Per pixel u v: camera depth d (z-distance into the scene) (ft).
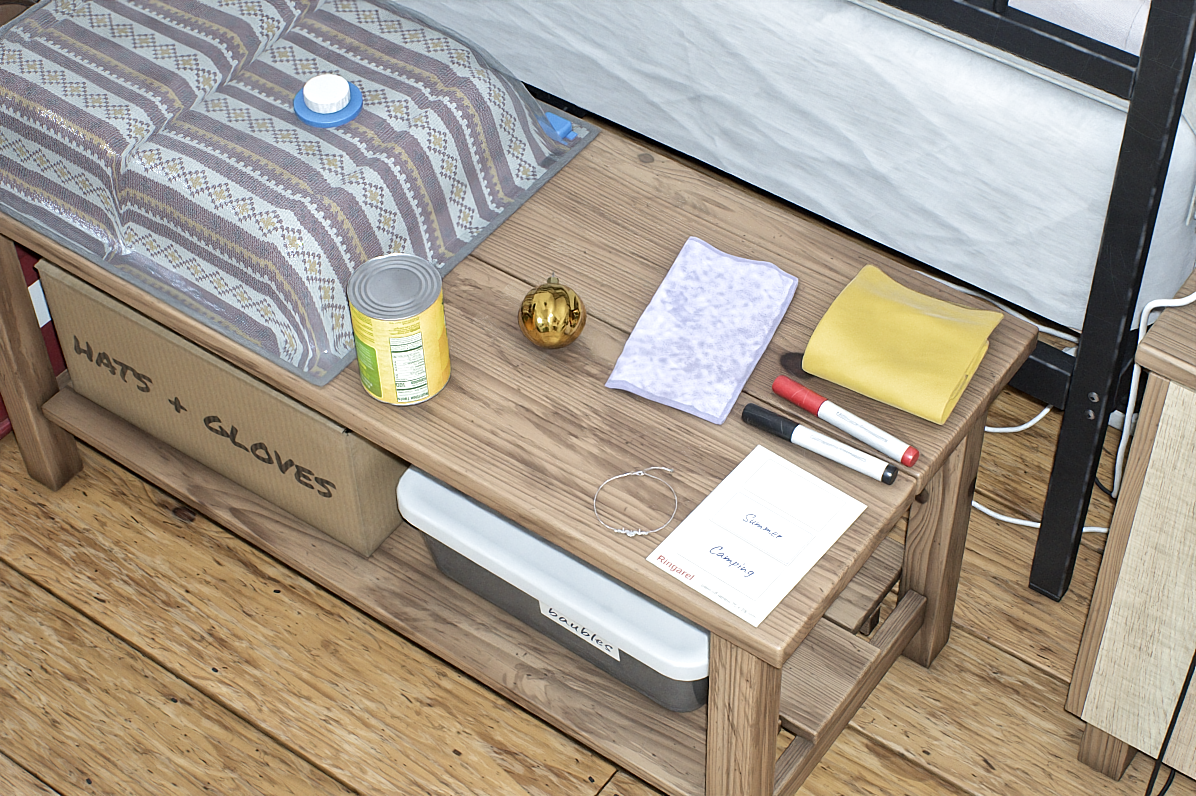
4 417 7.592
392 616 6.534
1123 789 6.547
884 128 6.252
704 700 6.298
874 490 5.433
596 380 5.717
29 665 6.958
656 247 6.067
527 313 5.690
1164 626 5.835
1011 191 6.100
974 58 5.990
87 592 7.159
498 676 6.373
